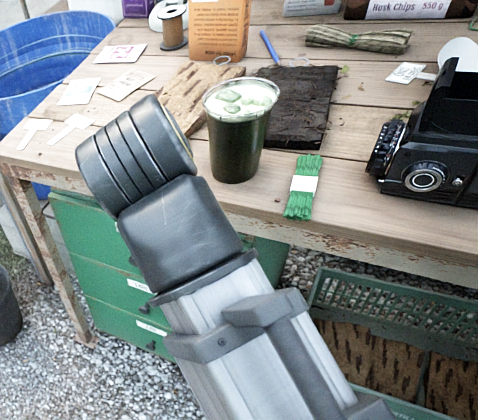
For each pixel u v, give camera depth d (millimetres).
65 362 1489
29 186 956
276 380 254
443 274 513
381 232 517
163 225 273
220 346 254
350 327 1243
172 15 889
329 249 582
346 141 627
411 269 533
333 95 699
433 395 1102
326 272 1224
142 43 1003
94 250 1062
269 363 256
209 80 790
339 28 817
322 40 785
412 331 1228
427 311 1262
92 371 1443
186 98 772
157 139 267
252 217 611
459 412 1061
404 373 1149
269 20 907
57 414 1380
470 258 475
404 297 1309
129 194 289
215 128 573
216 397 268
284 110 675
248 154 587
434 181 492
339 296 1365
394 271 1368
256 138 567
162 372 1371
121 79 911
